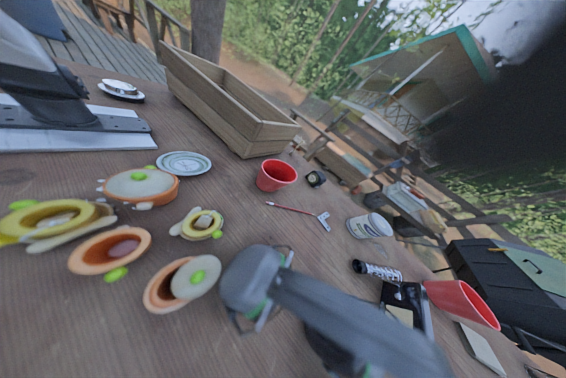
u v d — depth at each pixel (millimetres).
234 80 488
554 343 612
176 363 129
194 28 1423
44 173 178
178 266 152
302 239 302
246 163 399
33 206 135
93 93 311
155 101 400
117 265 132
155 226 194
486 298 739
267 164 336
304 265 261
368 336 76
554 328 617
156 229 193
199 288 139
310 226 343
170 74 398
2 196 149
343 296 93
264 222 286
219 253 209
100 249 144
